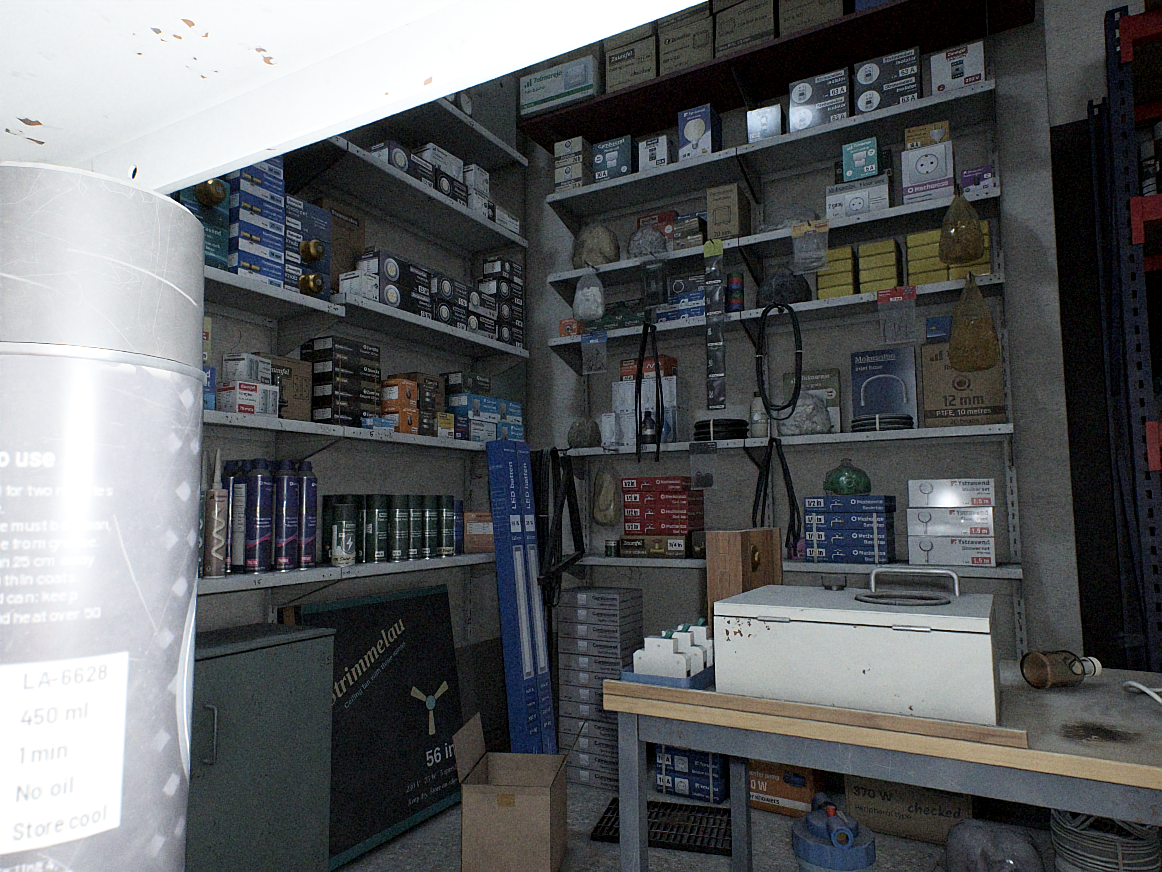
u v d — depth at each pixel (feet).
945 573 3.478
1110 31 7.095
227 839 5.716
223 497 6.096
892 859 7.180
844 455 9.083
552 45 0.620
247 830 5.863
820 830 3.974
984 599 3.295
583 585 10.663
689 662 3.426
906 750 2.785
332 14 0.723
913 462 8.700
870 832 4.036
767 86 9.492
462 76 0.663
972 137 8.639
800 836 3.990
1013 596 8.071
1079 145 9.301
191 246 0.736
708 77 9.276
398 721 7.991
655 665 3.471
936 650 2.817
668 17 9.523
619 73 9.761
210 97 0.864
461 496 9.991
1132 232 6.885
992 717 2.715
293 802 6.235
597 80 9.876
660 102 9.823
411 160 8.122
